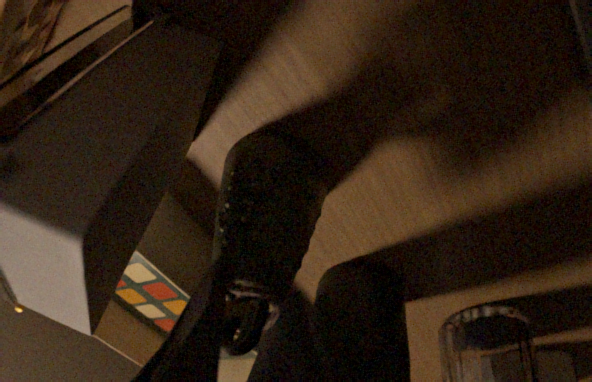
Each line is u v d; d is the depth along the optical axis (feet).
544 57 0.352
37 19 0.387
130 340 1.263
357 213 0.670
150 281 1.043
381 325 0.653
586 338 0.762
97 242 0.275
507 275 0.676
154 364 0.433
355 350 0.623
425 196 0.593
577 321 0.720
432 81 0.439
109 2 0.466
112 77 0.341
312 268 0.837
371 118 0.514
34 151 0.256
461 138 0.488
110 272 0.373
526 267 0.641
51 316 0.380
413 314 0.879
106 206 0.261
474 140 0.483
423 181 0.571
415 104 0.474
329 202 0.669
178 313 1.164
